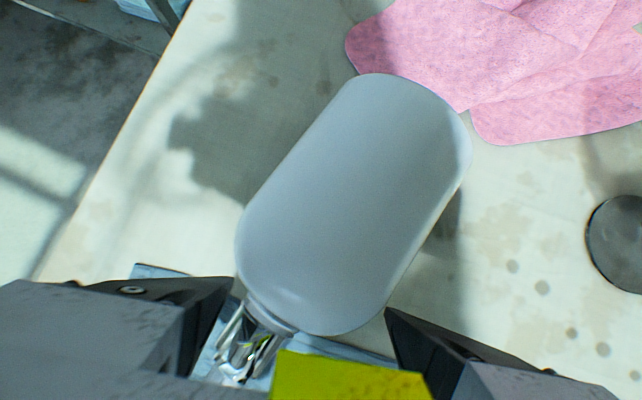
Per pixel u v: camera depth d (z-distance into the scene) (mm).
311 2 224
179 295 91
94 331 58
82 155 1037
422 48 206
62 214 1003
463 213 197
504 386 69
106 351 54
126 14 970
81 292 69
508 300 188
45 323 58
